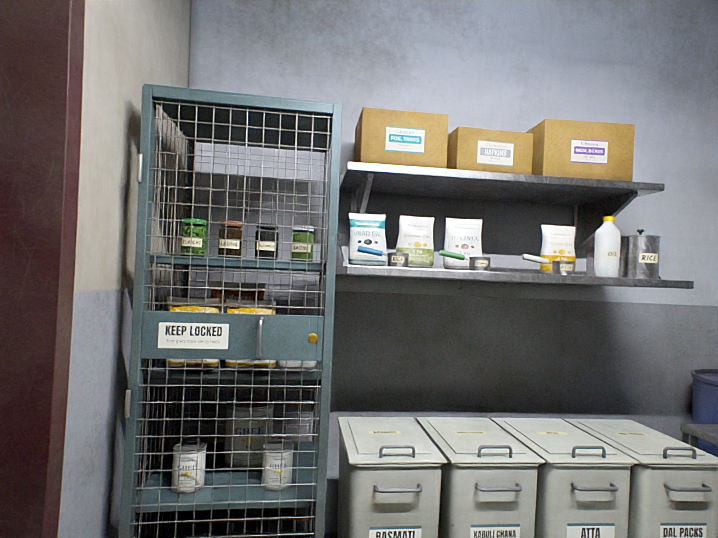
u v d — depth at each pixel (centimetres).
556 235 195.3
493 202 233.5
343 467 169.9
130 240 150.2
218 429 215.2
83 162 117.1
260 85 219.1
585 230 231.3
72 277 112.2
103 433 136.5
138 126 153.5
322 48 223.0
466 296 231.2
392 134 188.3
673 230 246.0
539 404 235.6
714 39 249.7
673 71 246.6
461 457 154.2
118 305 142.6
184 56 206.3
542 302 236.3
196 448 154.4
